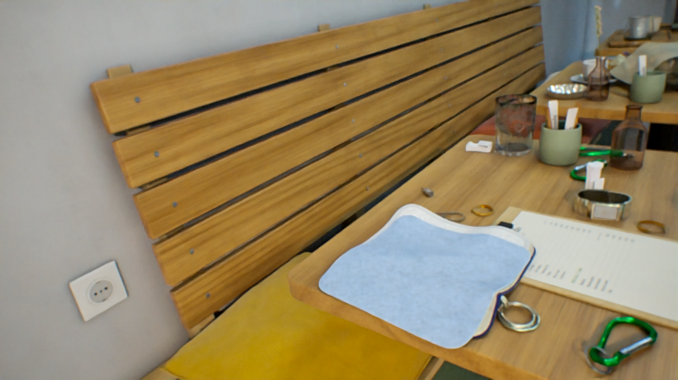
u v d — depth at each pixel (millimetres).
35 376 740
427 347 444
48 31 672
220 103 936
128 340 862
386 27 1290
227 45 924
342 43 1148
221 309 1033
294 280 547
